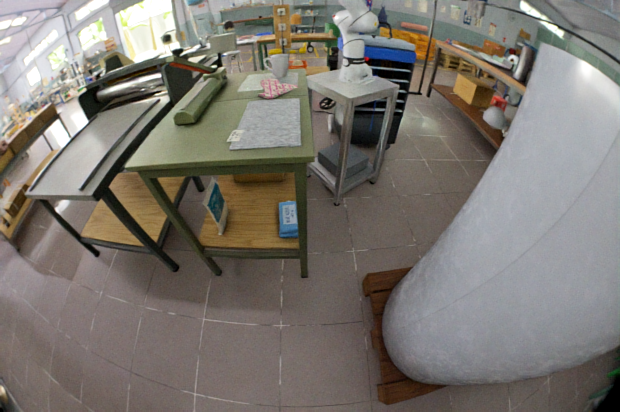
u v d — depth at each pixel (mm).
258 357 844
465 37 6239
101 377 584
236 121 675
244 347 878
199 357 817
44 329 628
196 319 966
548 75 165
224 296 1071
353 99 963
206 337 900
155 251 979
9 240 899
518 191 245
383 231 1344
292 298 1070
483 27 5712
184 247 1287
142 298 1012
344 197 1563
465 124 2370
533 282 184
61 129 3246
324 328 948
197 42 6776
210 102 810
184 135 635
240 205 1150
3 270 767
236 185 1258
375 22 820
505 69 1530
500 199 296
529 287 190
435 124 2326
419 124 2311
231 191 1225
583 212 112
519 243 227
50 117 1590
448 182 1631
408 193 1565
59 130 3234
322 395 703
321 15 6244
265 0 5896
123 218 767
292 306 1038
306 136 595
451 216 1385
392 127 1727
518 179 249
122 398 538
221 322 966
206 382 726
